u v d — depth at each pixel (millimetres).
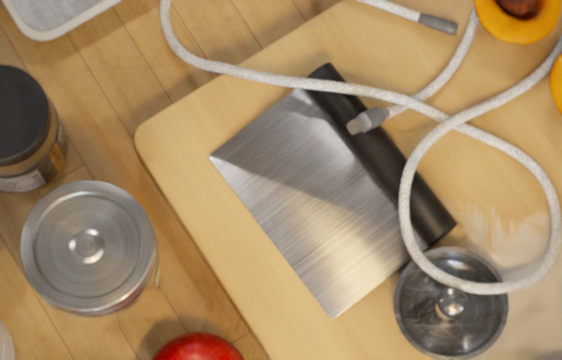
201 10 1219
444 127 1149
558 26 1188
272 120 1159
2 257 1173
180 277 1172
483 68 1180
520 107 1173
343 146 1152
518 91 1169
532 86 1177
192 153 1161
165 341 1162
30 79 1095
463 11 1189
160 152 1161
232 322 1166
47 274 1052
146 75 1207
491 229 1152
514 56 1182
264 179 1153
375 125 1128
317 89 1142
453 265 1139
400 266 1135
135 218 1058
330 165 1151
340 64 1178
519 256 1148
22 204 1183
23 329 1162
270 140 1157
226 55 1212
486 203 1156
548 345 1134
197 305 1168
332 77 1149
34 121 1088
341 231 1143
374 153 1137
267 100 1171
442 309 1100
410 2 1190
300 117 1158
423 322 1132
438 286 1138
